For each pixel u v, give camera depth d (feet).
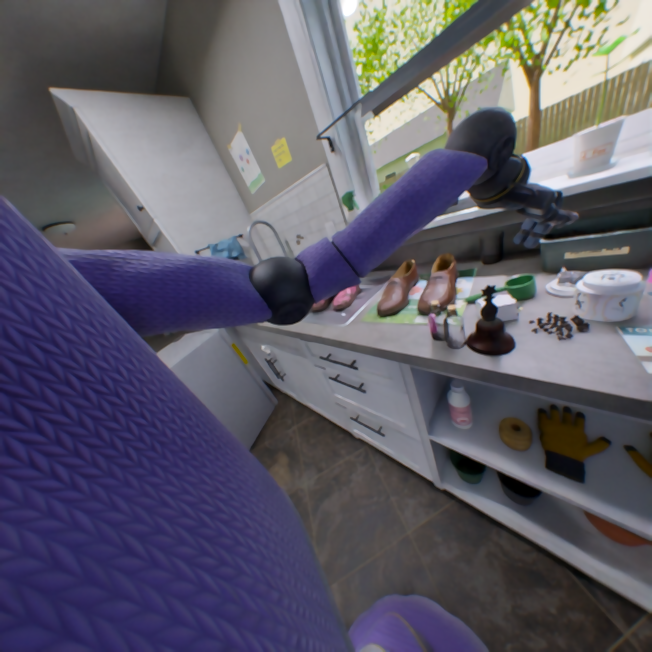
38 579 0.202
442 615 1.964
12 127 4.280
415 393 2.002
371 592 2.539
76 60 3.618
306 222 4.197
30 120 4.290
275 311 0.779
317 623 0.376
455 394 2.055
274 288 0.752
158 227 4.099
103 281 0.527
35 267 0.296
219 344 4.621
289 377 4.519
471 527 2.696
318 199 3.702
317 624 0.374
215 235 4.750
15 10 2.802
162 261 0.610
